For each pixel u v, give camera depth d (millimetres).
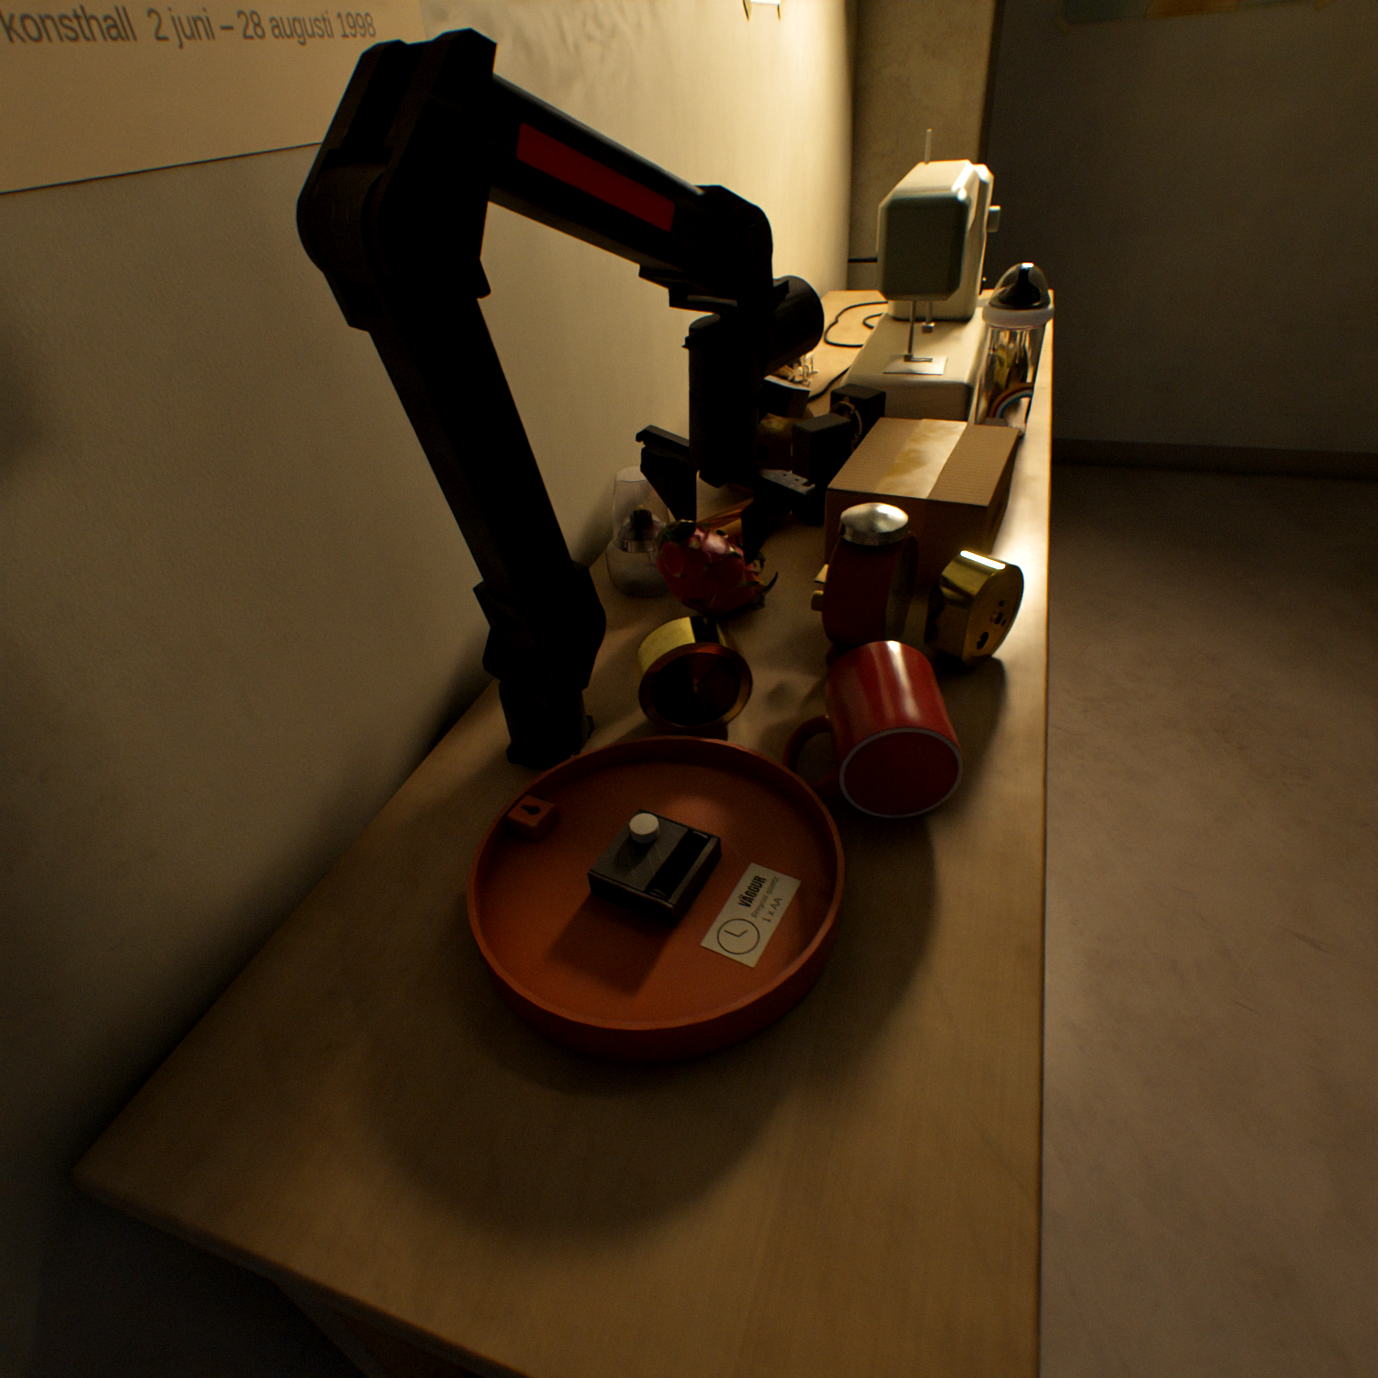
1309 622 2065
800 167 1511
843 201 1900
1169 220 2429
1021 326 983
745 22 1139
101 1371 471
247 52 438
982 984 464
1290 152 2257
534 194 452
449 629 687
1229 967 1337
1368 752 1694
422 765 651
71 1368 453
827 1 1524
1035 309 978
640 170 494
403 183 384
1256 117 2239
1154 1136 1144
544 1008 435
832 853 523
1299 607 2119
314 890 557
